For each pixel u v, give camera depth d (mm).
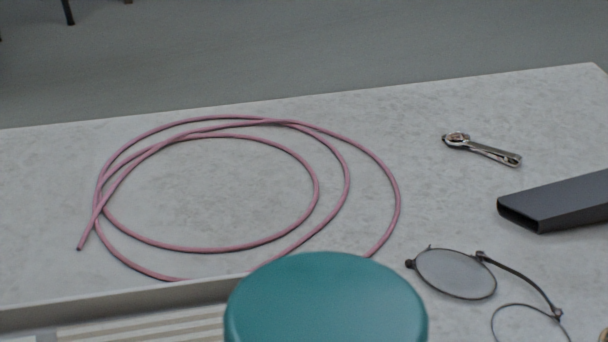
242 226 597
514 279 559
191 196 624
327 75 2708
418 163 661
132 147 672
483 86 755
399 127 701
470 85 756
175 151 669
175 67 2733
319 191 631
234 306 263
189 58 2781
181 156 664
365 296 267
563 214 590
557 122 710
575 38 2926
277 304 264
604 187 605
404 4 3125
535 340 517
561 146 682
